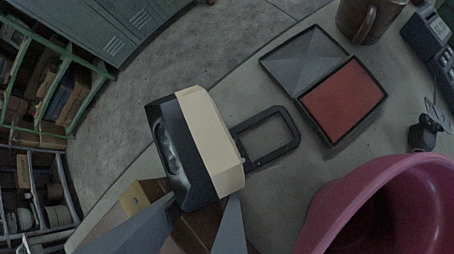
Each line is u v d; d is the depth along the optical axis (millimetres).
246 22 1086
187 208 68
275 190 183
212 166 69
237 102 209
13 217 441
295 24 211
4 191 569
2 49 374
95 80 1201
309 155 181
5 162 708
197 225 128
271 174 187
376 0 106
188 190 65
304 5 1017
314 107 175
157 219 70
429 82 150
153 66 1199
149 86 1171
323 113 172
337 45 189
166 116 72
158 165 219
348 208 58
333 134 166
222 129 75
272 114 194
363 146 168
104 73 1136
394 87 166
